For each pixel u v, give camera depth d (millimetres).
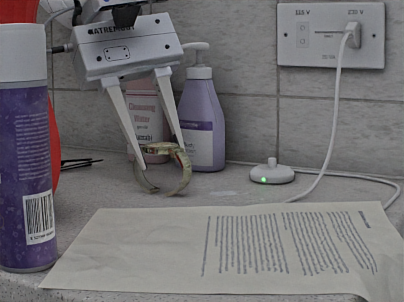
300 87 771
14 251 424
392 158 725
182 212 590
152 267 443
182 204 624
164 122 827
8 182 414
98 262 452
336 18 720
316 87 760
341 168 760
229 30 807
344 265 435
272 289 397
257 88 801
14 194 416
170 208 600
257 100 804
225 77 822
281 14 755
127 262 453
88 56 648
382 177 730
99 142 949
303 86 768
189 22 835
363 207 576
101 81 659
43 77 421
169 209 598
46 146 429
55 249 447
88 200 641
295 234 516
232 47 809
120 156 898
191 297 389
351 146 749
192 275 426
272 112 796
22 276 421
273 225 540
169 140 845
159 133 824
